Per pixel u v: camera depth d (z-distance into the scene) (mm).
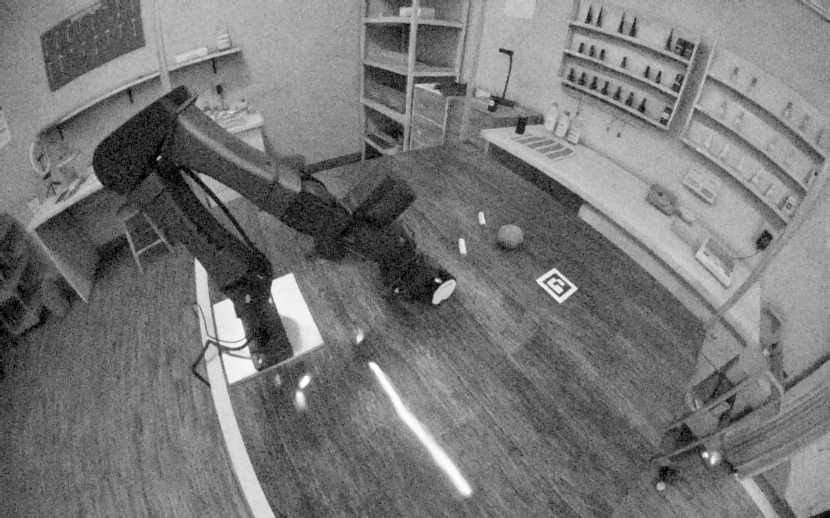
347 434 382
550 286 631
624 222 797
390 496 322
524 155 1049
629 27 778
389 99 1933
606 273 679
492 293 604
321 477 329
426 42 1852
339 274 606
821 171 188
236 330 466
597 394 446
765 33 313
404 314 550
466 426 407
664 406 416
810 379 398
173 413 929
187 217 275
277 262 614
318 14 1559
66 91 701
